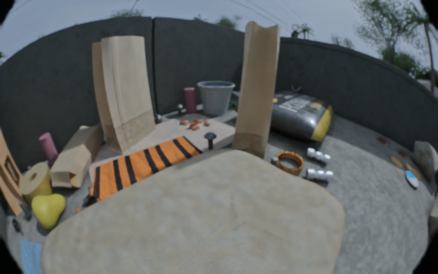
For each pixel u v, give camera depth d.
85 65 0.311
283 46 0.805
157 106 0.581
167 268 0.073
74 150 0.247
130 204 0.126
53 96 0.251
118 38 0.252
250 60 0.245
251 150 0.331
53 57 0.204
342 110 0.674
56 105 0.269
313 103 0.534
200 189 0.152
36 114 0.207
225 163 0.197
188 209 0.127
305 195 0.144
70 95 0.303
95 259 0.059
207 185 0.158
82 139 0.288
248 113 0.297
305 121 0.393
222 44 0.701
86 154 0.270
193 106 0.608
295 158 0.342
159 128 0.486
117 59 0.273
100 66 0.263
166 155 0.349
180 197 0.141
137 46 0.318
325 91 0.721
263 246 0.094
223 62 0.753
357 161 0.322
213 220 0.118
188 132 0.466
